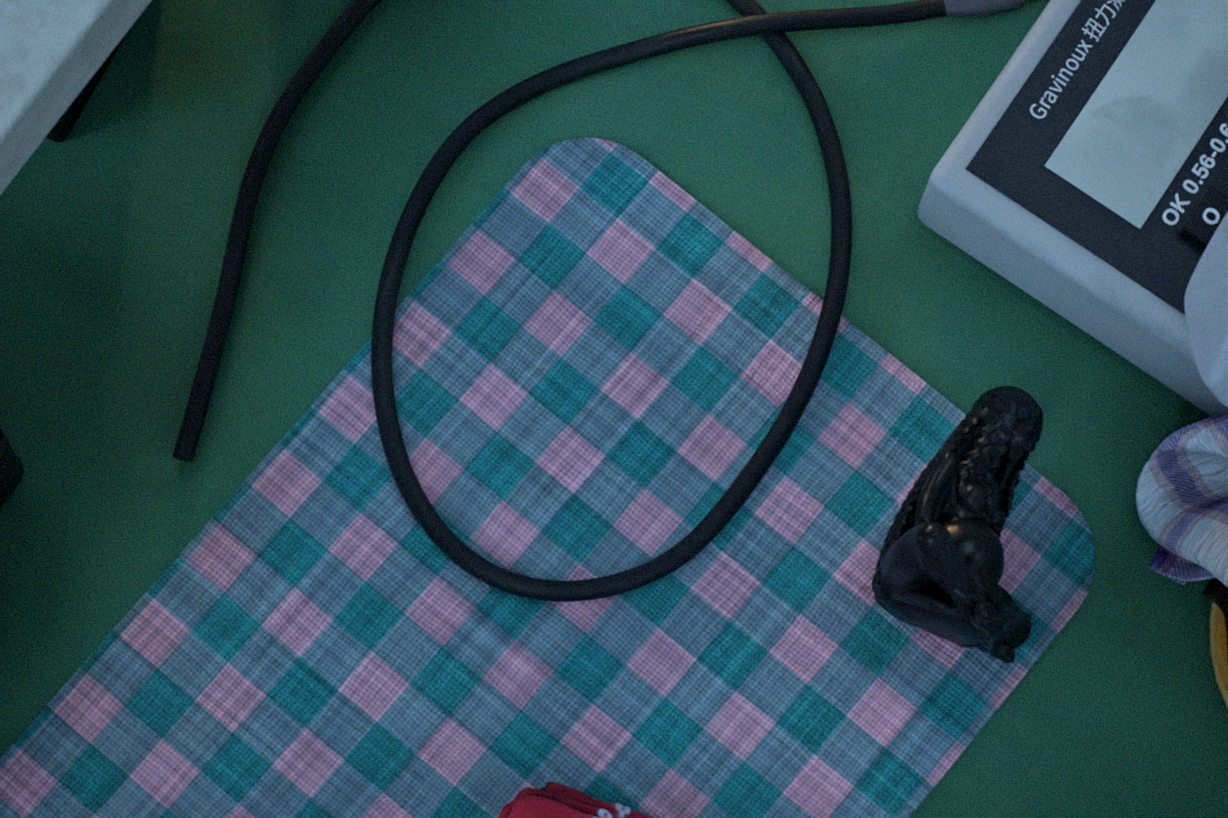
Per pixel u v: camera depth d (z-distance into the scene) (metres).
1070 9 1.019
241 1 1.076
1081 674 1.011
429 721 1.008
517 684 1.011
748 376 1.037
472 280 1.047
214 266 1.051
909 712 1.007
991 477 1.002
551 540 1.023
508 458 1.031
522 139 1.061
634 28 1.071
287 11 1.074
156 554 1.025
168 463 1.033
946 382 1.038
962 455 1.005
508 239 1.050
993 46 1.068
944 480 0.993
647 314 1.043
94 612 1.020
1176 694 1.009
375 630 1.016
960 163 1.005
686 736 1.006
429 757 1.005
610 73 1.067
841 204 1.047
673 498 1.027
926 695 1.008
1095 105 1.009
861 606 1.016
